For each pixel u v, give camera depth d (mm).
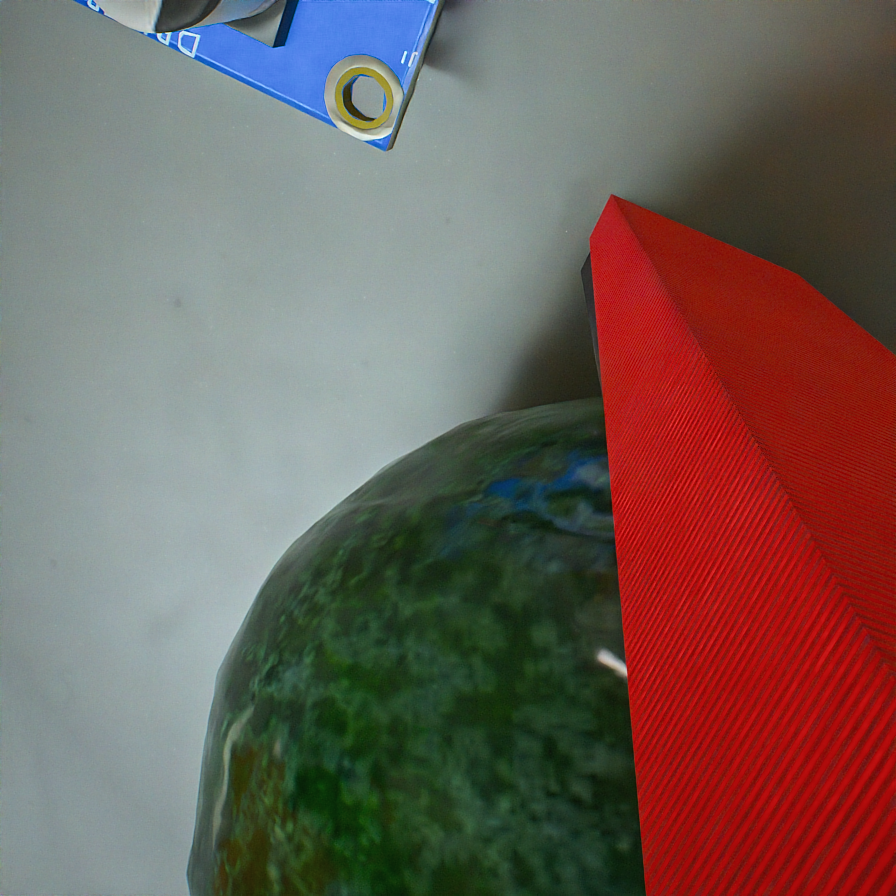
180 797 115
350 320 98
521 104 91
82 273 102
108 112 98
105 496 108
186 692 112
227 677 69
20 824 120
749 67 86
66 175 100
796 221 89
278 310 99
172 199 99
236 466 104
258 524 105
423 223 95
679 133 89
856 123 86
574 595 53
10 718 117
